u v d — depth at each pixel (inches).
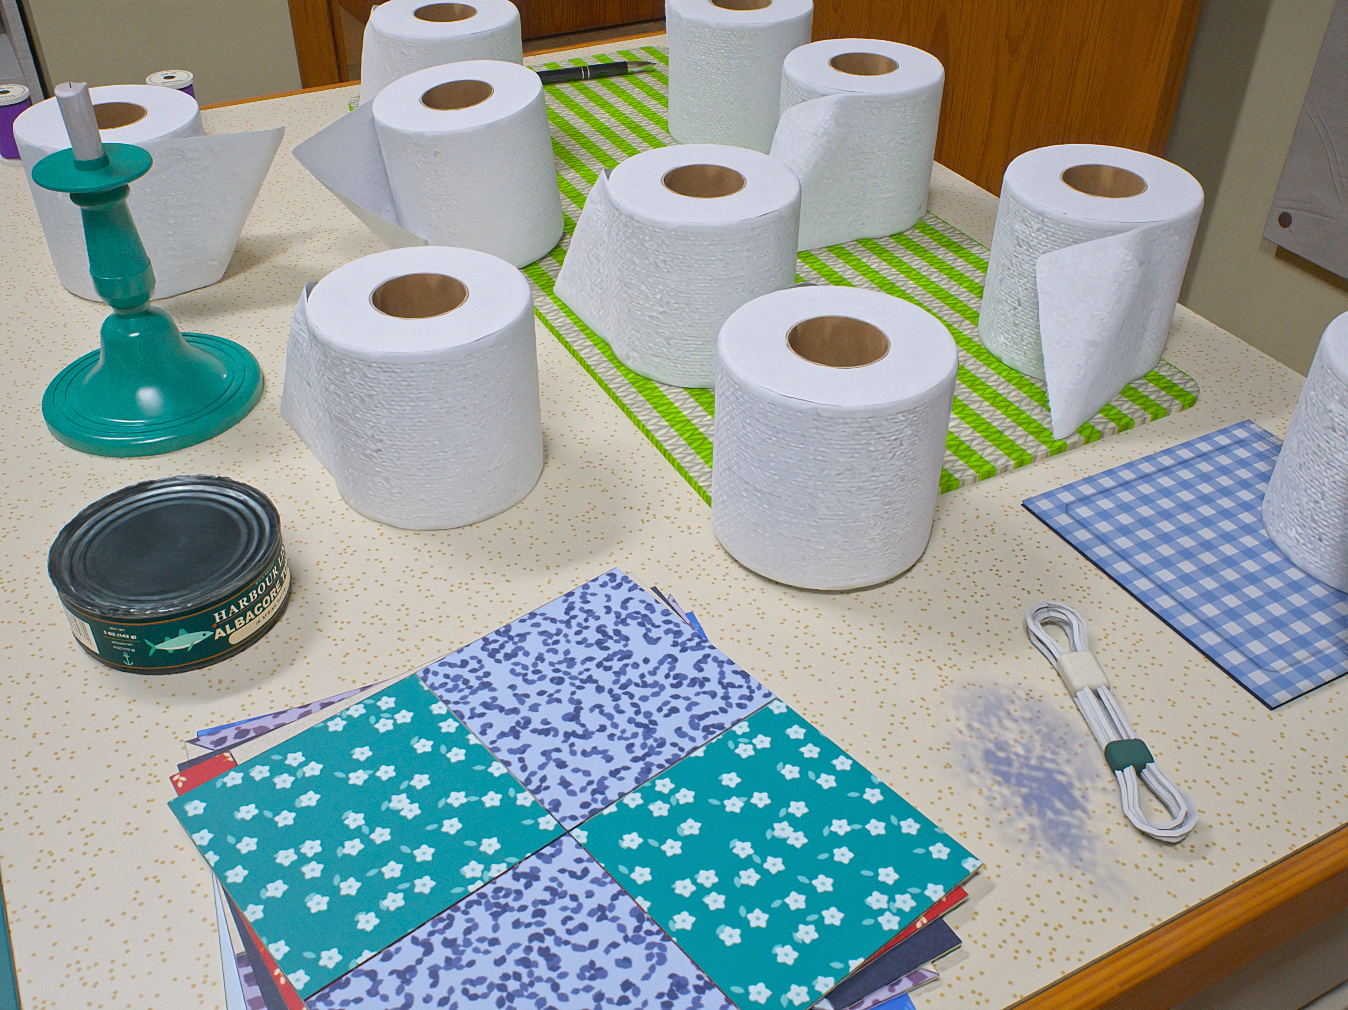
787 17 32.41
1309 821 17.37
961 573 21.32
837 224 29.96
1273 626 20.20
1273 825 17.31
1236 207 76.61
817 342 20.87
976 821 17.32
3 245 30.26
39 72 88.99
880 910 15.85
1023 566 21.47
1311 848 17.04
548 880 16.15
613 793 17.25
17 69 84.34
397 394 20.39
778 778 17.47
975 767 18.06
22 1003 15.12
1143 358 25.41
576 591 20.42
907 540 20.62
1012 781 17.87
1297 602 20.64
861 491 19.50
